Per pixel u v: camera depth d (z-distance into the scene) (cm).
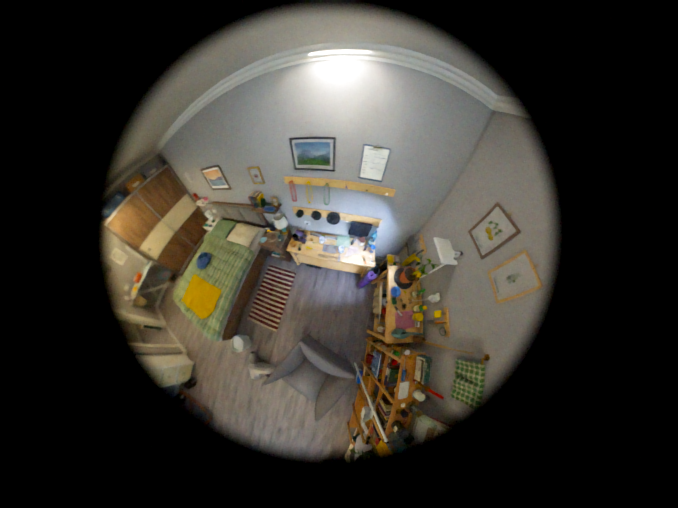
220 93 44.3
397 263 173.8
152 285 102.1
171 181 123.9
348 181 109.9
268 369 92.3
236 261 155.6
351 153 88.4
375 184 106.5
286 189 133.5
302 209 153.3
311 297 180.8
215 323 94.7
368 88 46.1
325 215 153.7
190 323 114.8
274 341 132.2
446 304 67.3
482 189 47.3
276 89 51.1
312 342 101.2
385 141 73.6
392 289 114.2
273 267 211.0
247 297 159.5
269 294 179.0
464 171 63.3
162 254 122.5
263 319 151.6
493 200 38.7
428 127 53.9
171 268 142.9
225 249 165.2
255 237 186.7
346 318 160.0
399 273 124.6
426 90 34.7
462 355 31.0
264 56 25.2
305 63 35.9
